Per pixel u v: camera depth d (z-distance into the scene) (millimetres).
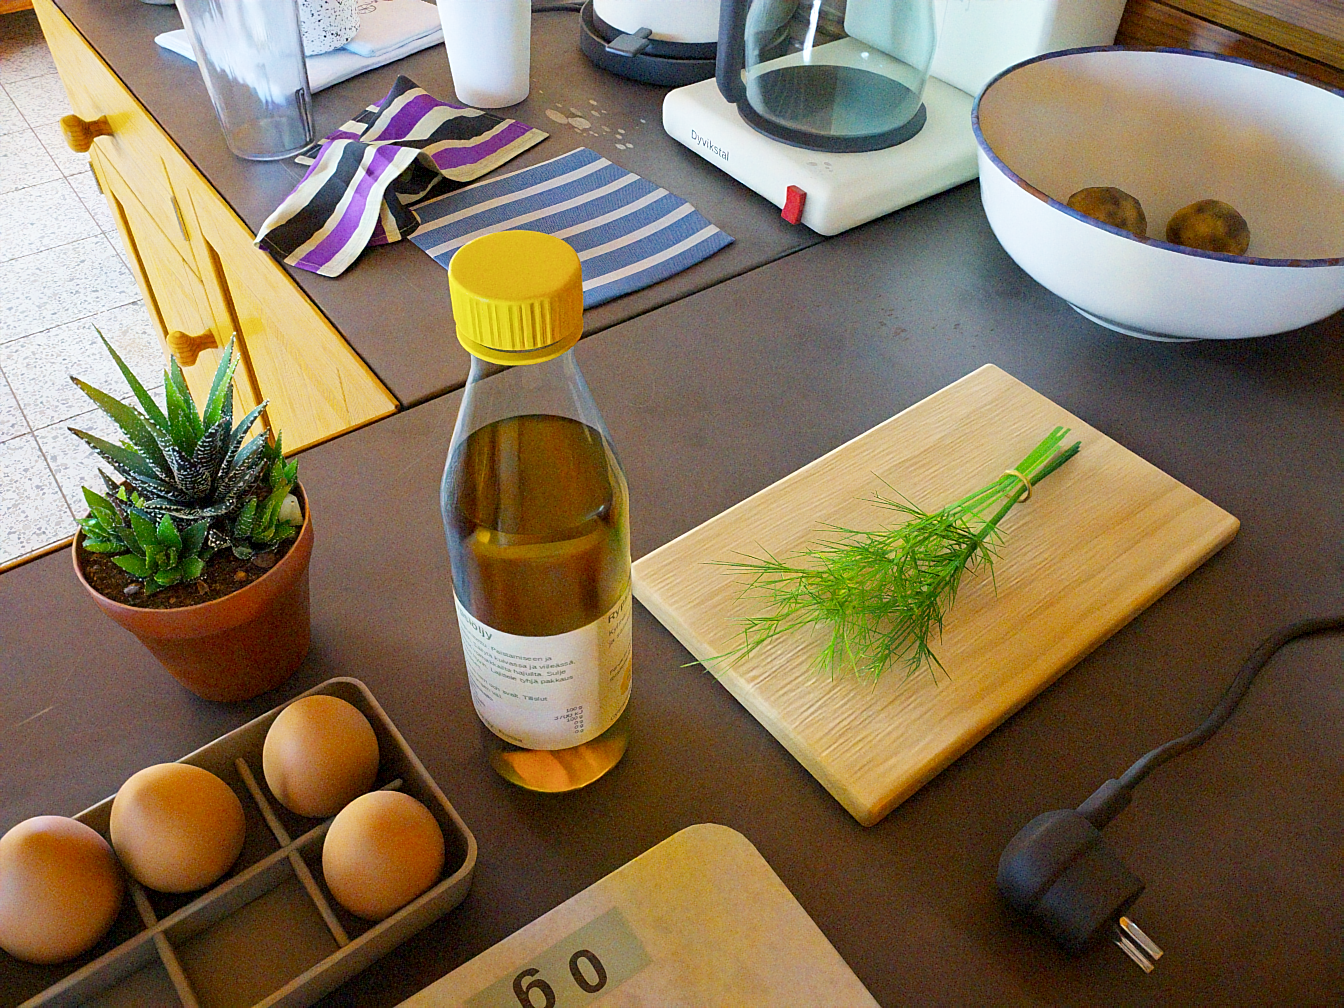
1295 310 592
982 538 525
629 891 400
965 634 492
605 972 379
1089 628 496
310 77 893
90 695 477
